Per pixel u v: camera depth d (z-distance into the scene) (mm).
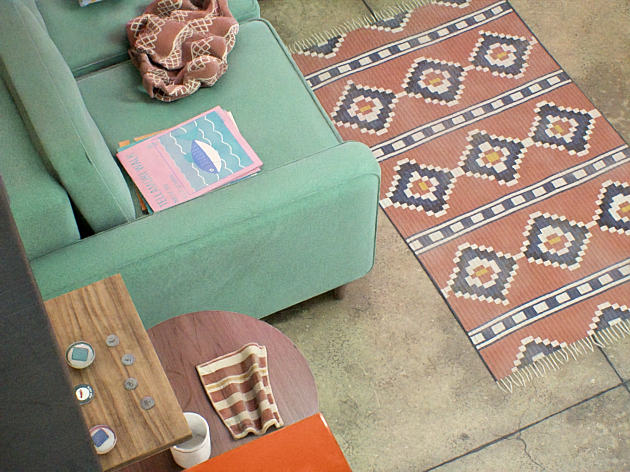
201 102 3096
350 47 3762
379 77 3695
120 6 3265
